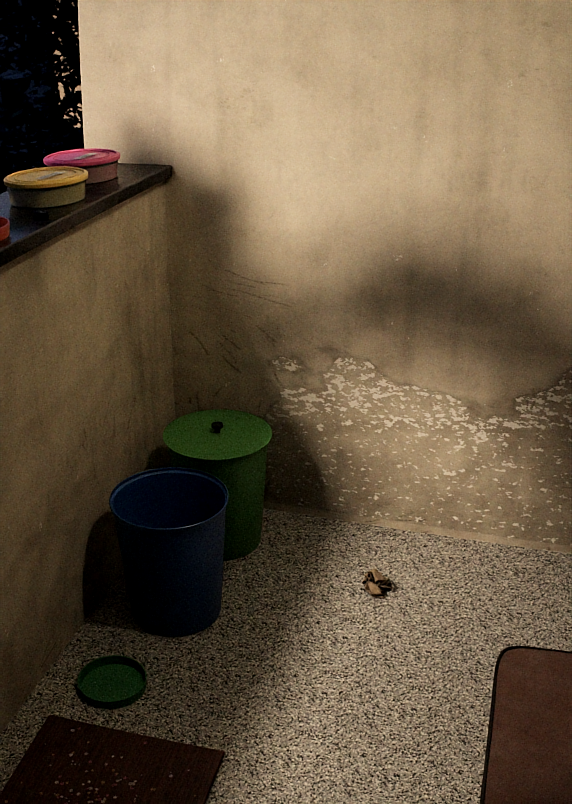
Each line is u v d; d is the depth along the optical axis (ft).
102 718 5.687
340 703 5.850
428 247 6.632
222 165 6.798
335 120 6.417
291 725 5.667
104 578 6.848
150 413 7.338
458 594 6.905
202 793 5.095
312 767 5.341
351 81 6.262
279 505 7.964
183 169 6.897
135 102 6.764
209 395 7.689
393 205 6.570
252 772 5.301
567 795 5.046
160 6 6.384
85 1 6.512
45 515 5.837
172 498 6.748
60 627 6.211
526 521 7.359
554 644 6.344
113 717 5.699
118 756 5.342
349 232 6.752
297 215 6.807
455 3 5.827
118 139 6.933
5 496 5.324
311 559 7.333
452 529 7.585
